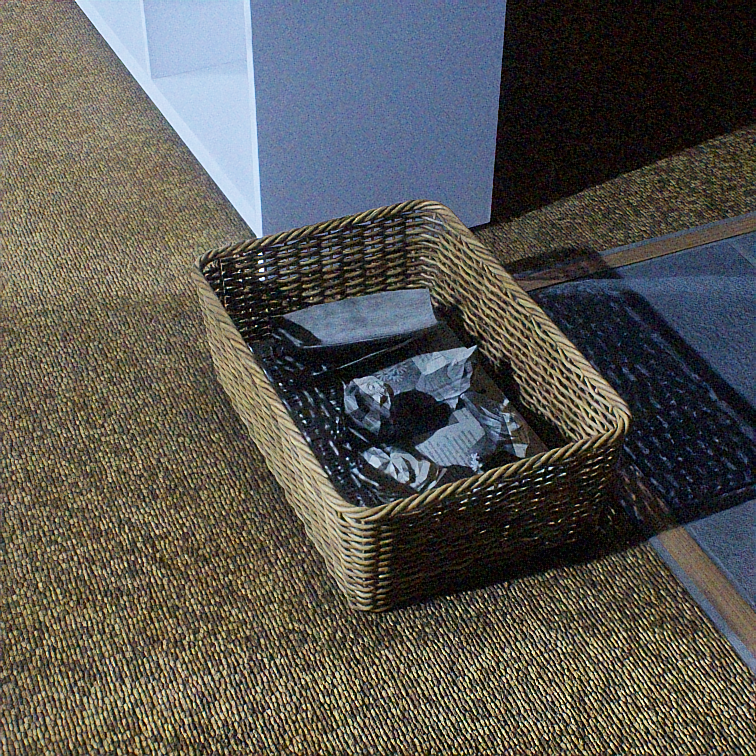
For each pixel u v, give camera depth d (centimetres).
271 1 128.4
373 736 105.6
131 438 131.0
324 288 138.8
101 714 106.9
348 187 145.8
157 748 104.6
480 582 117.7
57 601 115.5
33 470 127.5
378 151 144.8
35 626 113.4
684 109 180.8
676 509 124.2
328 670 110.4
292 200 143.3
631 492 125.5
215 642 112.4
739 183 167.1
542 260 154.2
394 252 140.2
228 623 113.9
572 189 165.6
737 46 194.8
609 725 106.7
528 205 162.8
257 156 138.1
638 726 106.6
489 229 158.8
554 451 110.2
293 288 136.8
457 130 148.1
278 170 140.2
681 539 121.1
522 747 105.0
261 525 122.5
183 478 126.9
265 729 106.0
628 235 158.2
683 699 108.6
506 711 107.6
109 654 111.3
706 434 131.7
